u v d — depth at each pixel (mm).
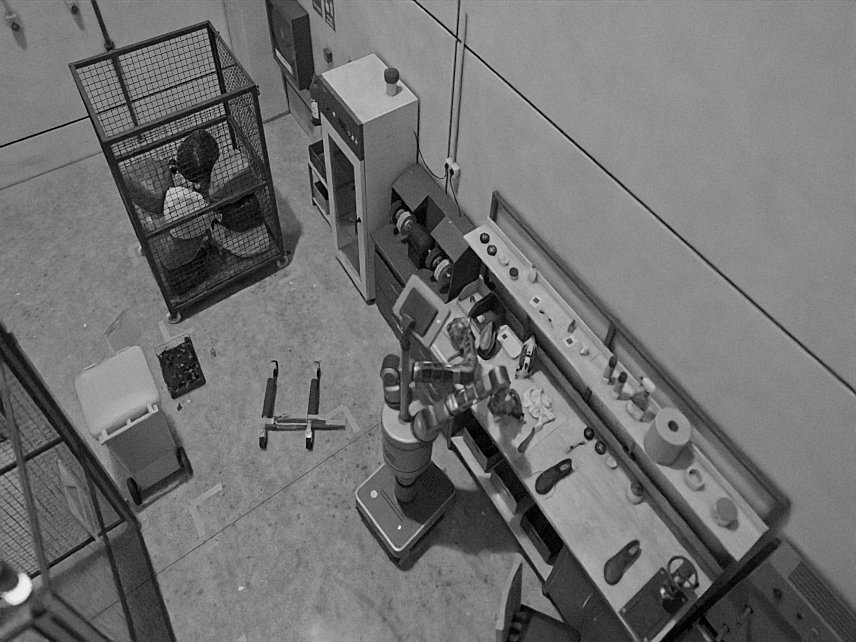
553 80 3311
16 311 5623
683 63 2589
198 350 5437
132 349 4306
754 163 2473
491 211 4253
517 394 4018
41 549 2184
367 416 5107
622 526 3685
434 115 4540
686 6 2486
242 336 5541
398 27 4533
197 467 4794
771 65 2277
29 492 2304
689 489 3219
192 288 5581
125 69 6611
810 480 2792
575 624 4008
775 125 2344
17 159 6477
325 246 6225
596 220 3415
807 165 2294
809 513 2864
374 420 5087
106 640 2490
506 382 3250
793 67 2213
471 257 4567
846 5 2008
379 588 4310
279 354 5440
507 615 3474
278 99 7310
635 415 3433
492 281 4680
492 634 4158
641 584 3490
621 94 2939
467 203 4585
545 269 4014
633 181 3072
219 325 5604
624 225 3238
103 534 3188
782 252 2506
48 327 5530
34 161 6590
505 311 4472
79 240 6165
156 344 5460
